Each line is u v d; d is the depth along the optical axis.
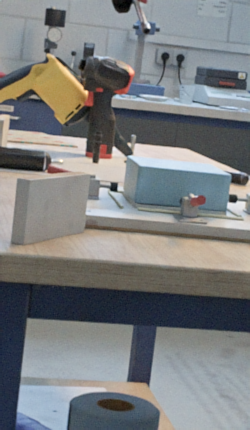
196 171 1.331
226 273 1.074
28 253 1.034
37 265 1.034
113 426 1.692
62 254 1.050
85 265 1.043
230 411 3.331
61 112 2.084
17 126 4.361
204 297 1.132
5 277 1.030
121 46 5.076
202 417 3.242
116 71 2.036
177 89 5.166
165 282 1.063
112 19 5.046
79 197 1.170
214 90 4.735
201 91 4.788
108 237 1.181
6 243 1.073
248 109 4.639
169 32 5.111
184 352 3.956
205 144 5.240
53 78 2.068
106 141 2.064
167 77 5.149
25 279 1.034
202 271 1.068
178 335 4.196
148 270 1.057
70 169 1.816
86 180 1.179
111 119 2.062
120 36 5.067
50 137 2.407
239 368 3.829
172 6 5.092
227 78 4.786
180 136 5.209
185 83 5.168
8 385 1.096
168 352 3.930
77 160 1.984
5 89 2.072
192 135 5.220
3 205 1.326
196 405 3.350
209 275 1.071
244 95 4.748
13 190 1.476
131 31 5.048
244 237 1.258
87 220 1.228
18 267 1.031
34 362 3.606
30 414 2.225
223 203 1.341
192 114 4.461
